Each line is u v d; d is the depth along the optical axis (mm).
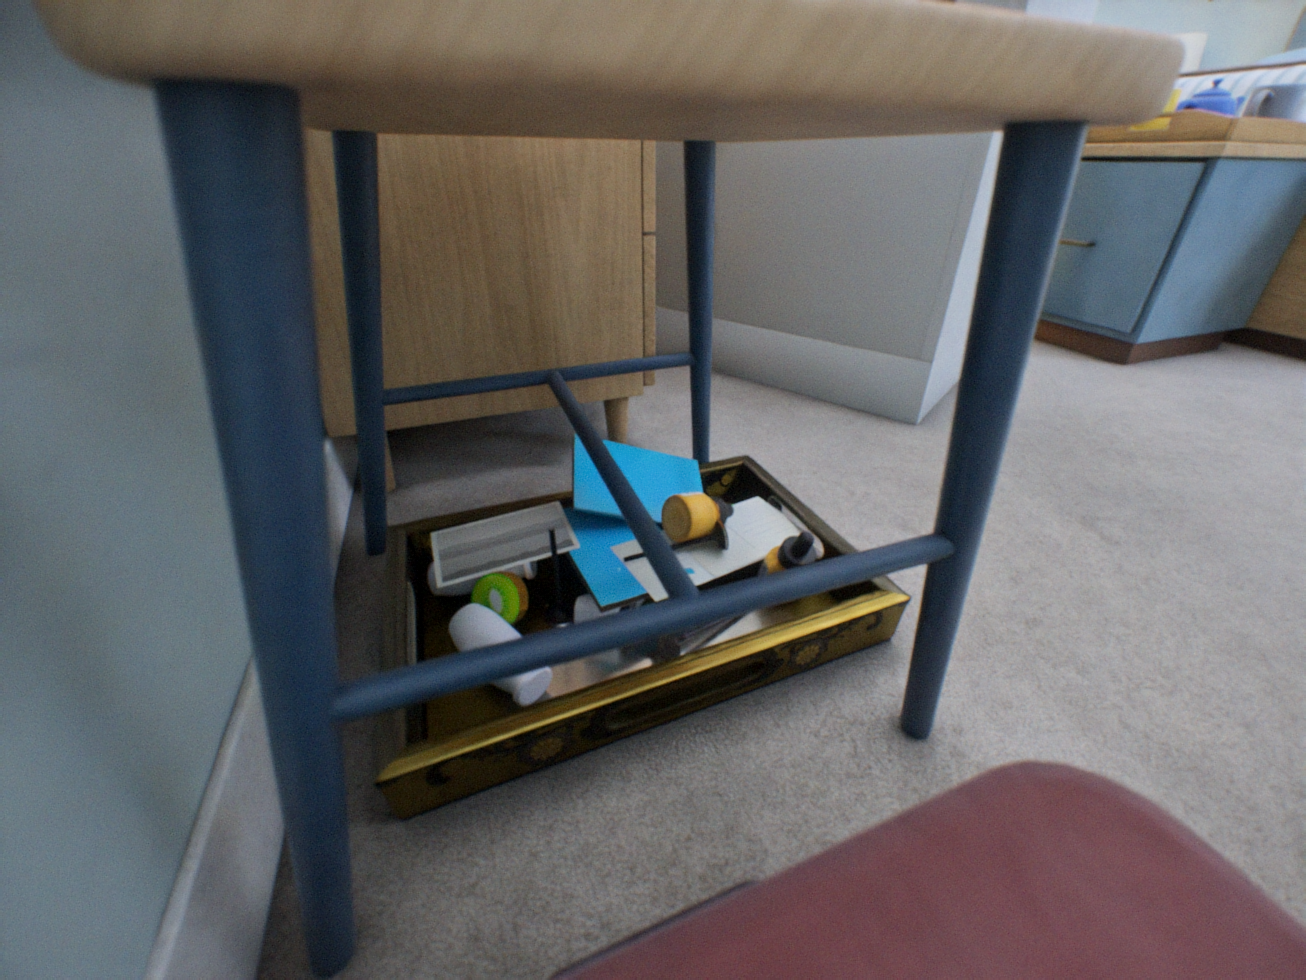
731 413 1001
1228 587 603
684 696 446
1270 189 1136
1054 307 1347
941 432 941
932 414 1008
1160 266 1143
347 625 539
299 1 119
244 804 328
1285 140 1071
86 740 231
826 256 952
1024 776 208
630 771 414
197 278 159
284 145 155
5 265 235
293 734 231
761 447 884
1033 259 261
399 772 352
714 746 432
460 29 131
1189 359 1315
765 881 178
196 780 301
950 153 786
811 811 390
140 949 239
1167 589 599
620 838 373
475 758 374
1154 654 519
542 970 312
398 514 706
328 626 224
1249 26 2671
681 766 418
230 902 295
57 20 120
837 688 481
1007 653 518
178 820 280
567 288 697
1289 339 1338
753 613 550
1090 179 1226
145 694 273
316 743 238
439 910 336
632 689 409
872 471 820
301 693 224
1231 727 453
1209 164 1050
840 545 564
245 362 168
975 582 605
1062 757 428
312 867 267
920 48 175
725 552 572
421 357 670
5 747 195
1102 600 583
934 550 343
